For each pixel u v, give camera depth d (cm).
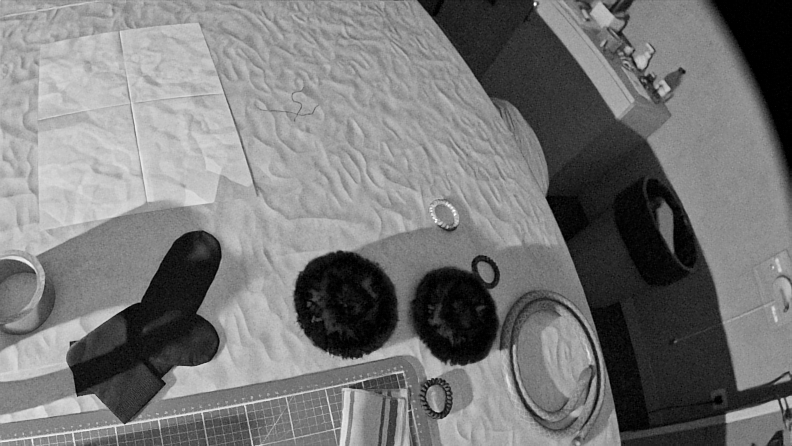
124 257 55.0
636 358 138.4
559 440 49.1
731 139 61.9
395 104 64.0
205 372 51.2
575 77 110.4
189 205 57.0
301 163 59.5
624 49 94.6
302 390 50.5
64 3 70.6
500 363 52.0
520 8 123.7
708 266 90.1
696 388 101.8
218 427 49.3
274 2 71.1
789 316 48.9
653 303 125.2
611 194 138.8
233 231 56.2
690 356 105.2
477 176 60.5
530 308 52.6
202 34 67.2
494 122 64.6
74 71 64.2
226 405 49.9
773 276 55.4
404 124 62.8
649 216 93.4
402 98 64.5
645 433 107.4
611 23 90.9
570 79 113.4
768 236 55.3
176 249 55.1
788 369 50.4
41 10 70.0
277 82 64.1
